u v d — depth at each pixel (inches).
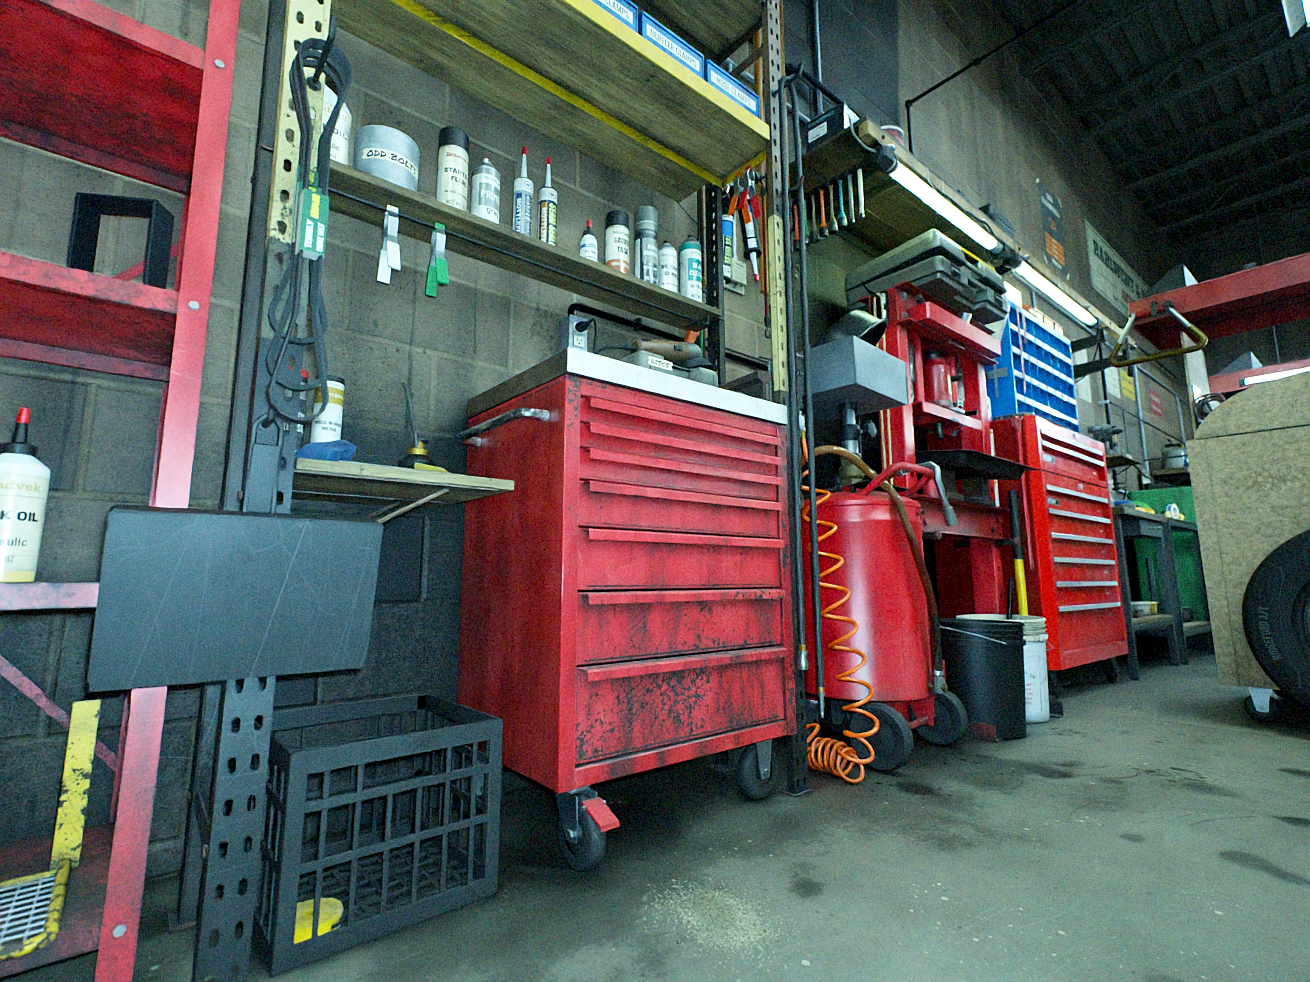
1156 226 288.50
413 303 60.04
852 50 122.63
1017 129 179.96
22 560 32.14
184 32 50.72
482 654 54.04
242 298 45.25
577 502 46.89
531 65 61.29
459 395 61.93
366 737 49.13
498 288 66.16
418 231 56.87
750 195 75.49
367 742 37.25
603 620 47.46
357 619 35.87
